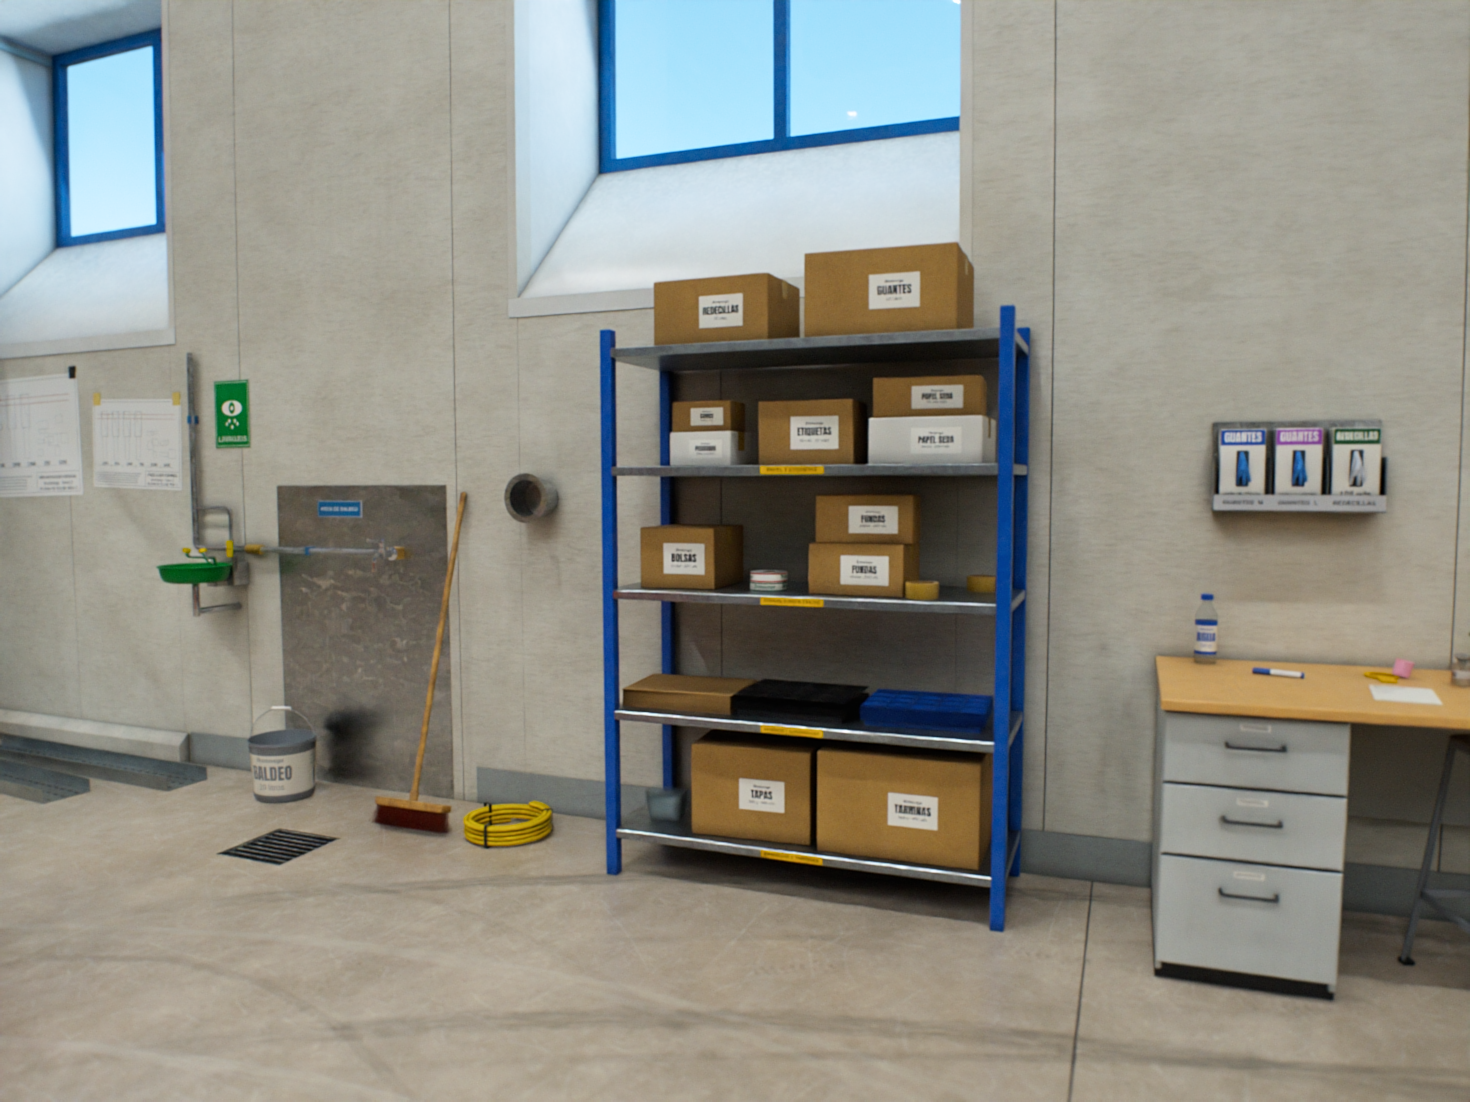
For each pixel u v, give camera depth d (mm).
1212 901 2602
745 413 3679
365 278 4237
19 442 5075
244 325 4489
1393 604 2992
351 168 4227
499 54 3941
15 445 5088
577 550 3962
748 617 3728
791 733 3167
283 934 2960
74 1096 2145
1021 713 3330
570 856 3601
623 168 4518
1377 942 2864
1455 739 2591
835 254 3068
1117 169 3183
